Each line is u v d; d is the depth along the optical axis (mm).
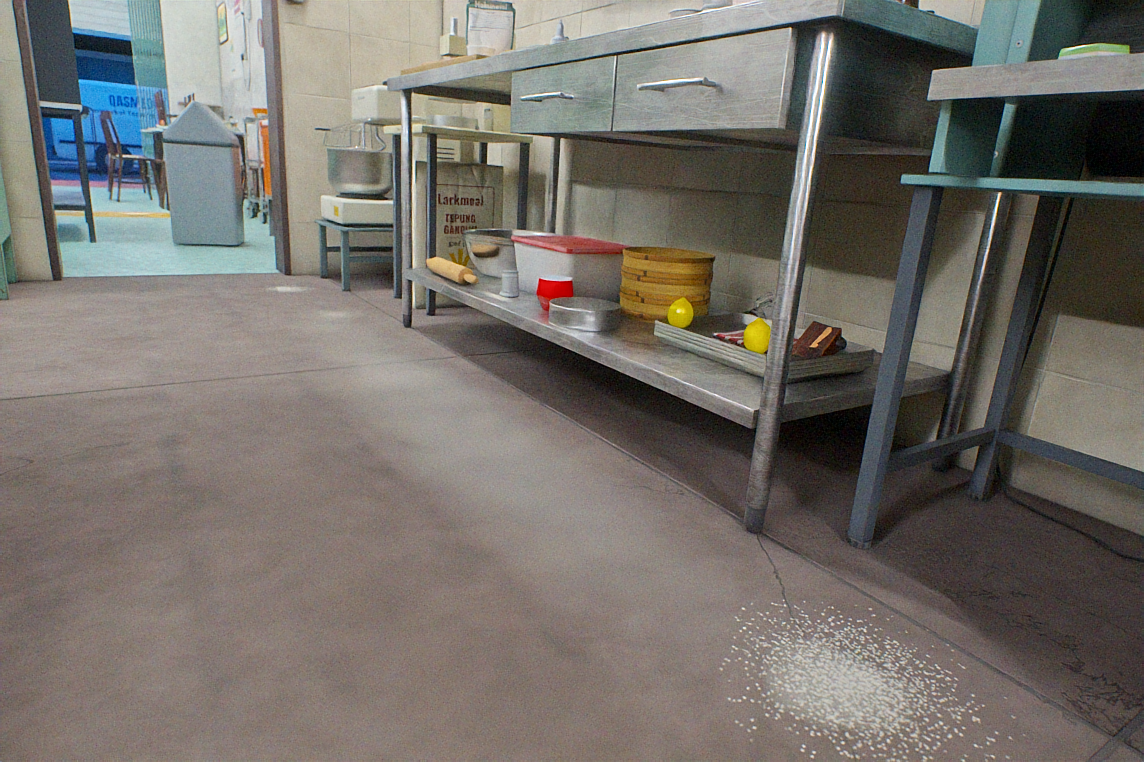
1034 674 902
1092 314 1338
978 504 1395
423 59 3578
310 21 3249
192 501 1196
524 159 2833
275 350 2147
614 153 2514
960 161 920
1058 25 1001
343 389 1828
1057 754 772
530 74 1604
